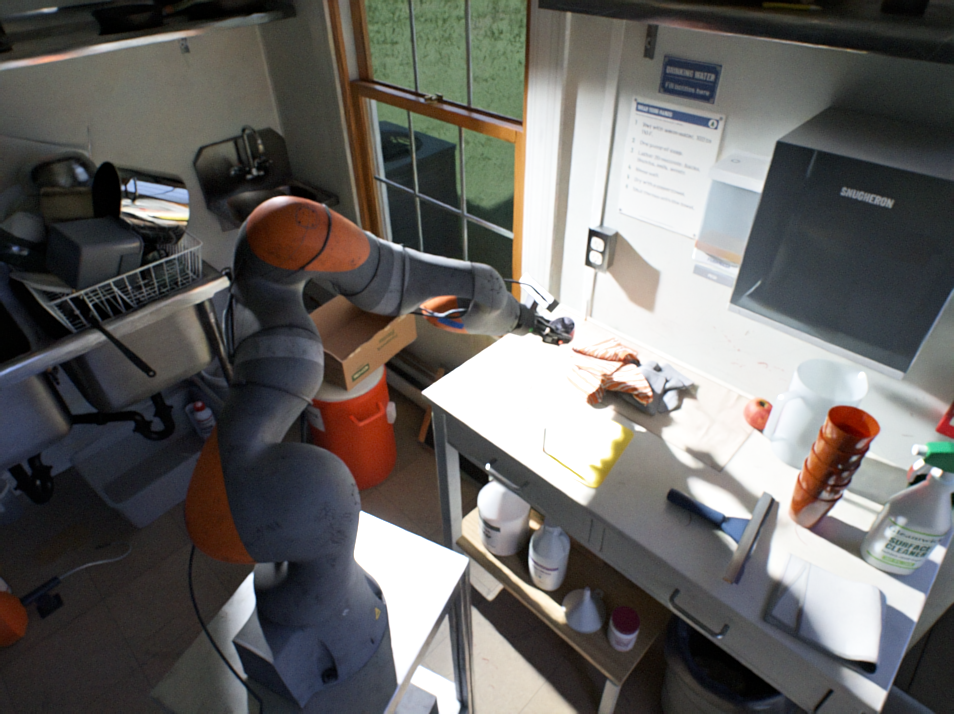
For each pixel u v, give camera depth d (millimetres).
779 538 1143
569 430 1373
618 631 1528
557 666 1792
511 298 1277
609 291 1630
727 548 1129
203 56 2167
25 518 2258
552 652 1824
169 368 1876
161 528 2208
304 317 947
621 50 1290
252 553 823
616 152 1416
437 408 1473
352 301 1097
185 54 2123
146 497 2321
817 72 1055
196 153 2294
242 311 956
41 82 1866
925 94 964
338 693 1017
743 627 1069
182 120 2208
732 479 1255
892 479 1245
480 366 1561
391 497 2292
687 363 1554
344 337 2260
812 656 972
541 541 1618
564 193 1584
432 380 2477
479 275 1165
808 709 1047
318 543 845
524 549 1822
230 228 2416
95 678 1798
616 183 1455
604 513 1197
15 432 1627
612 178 1457
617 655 1571
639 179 1401
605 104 1373
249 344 902
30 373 1575
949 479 949
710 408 1419
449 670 1790
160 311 1713
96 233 1572
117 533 2196
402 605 1136
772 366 1384
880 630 964
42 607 1942
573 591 1693
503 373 1537
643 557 1185
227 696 1017
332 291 2629
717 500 1215
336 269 992
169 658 1838
